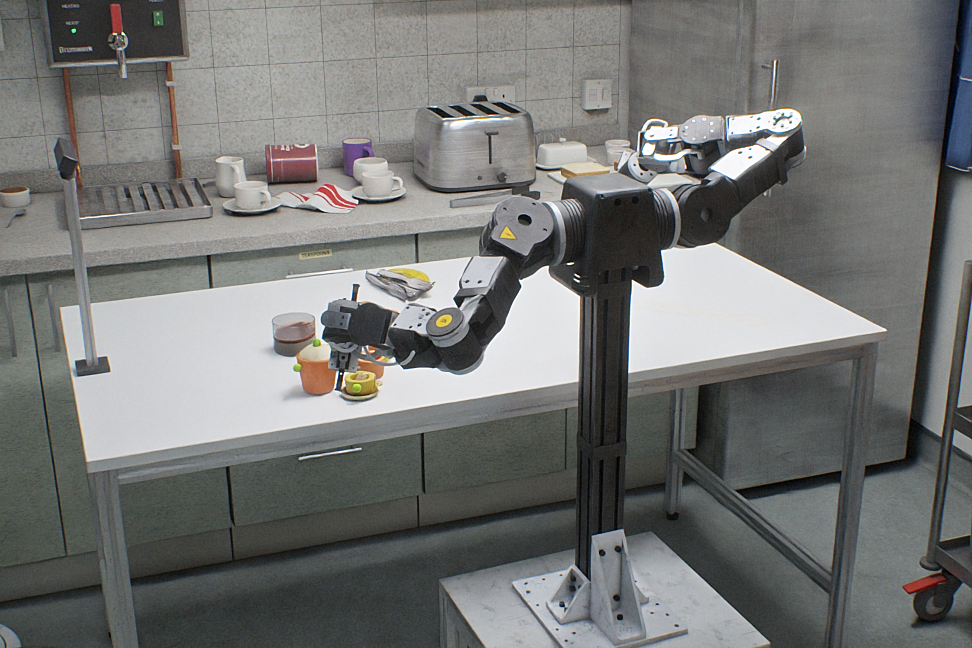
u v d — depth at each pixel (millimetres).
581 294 1876
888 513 3425
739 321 2526
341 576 3144
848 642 2859
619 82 3721
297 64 3384
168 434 2044
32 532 2949
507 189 3251
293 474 3129
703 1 3218
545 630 2102
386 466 3211
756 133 2009
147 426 2075
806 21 3060
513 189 3165
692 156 2071
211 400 2174
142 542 3052
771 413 3422
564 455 3384
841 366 3450
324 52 3398
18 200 3115
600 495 2056
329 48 3399
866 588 3072
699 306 2614
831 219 3278
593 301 1945
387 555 3238
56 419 2879
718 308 2603
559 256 1856
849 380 3476
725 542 3286
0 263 2698
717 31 3169
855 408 2535
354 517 3301
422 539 3314
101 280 2809
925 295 3613
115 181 3311
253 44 3328
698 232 1929
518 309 2608
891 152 3272
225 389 2219
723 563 3187
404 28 3450
